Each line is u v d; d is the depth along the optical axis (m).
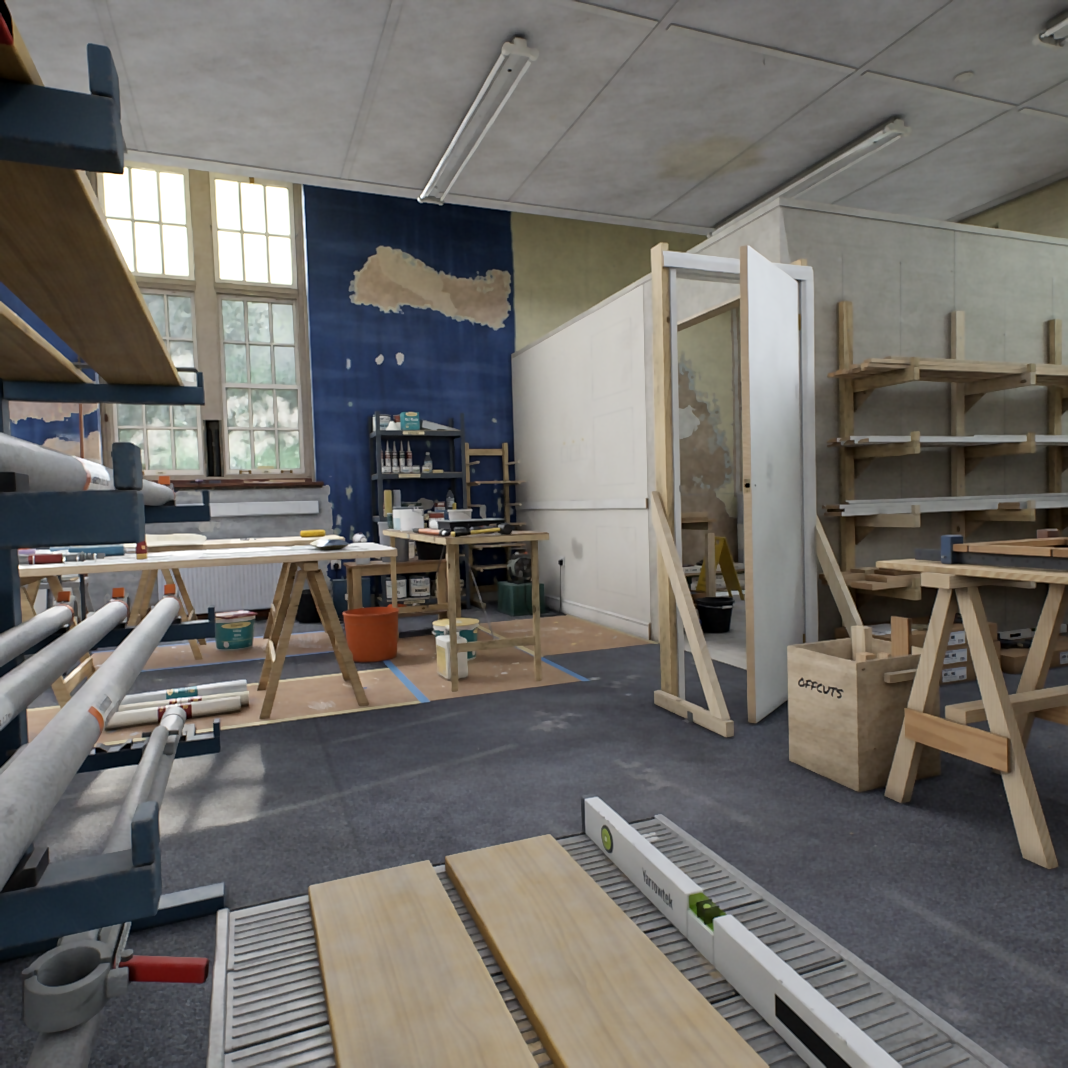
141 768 1.281
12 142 0.510
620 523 5.299
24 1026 1.405
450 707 3.469
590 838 0.998
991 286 4.205
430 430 6.537
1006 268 4.245
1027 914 1.666
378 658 4.548
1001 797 2.293
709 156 4.864
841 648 2.711
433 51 3.660
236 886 1.885
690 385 8.027
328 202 6.575
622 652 4.600
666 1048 0.593
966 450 4.102
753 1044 0.623
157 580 6.148
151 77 3.824
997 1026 1.326
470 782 2.528
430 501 6.988
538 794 2.407
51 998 0.698
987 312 4.199
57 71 3.762
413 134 4.459
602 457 5.518
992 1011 1.363
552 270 7.390
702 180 5.225
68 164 0.543
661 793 2.386
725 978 0.703
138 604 4.650
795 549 3.511
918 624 3.742
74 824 2.301
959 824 2.115
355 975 0.696
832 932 1.612
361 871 1.938
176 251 6.301
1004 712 1.948
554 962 0.705
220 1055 0.628
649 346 4.832
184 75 3.812
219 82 3.879
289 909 0.852
